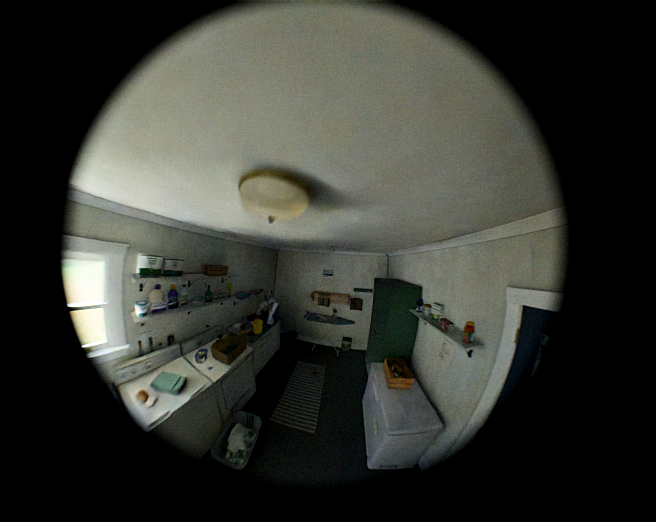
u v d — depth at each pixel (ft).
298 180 1.186
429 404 1.721
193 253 4.085
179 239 3.500
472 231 2.023
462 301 2.336
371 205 1.721
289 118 0.603
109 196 1.045
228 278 5.929
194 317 3.838
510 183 0.533
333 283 9.735
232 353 3.423
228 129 0.633
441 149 0.606
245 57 0.247
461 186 0.882
